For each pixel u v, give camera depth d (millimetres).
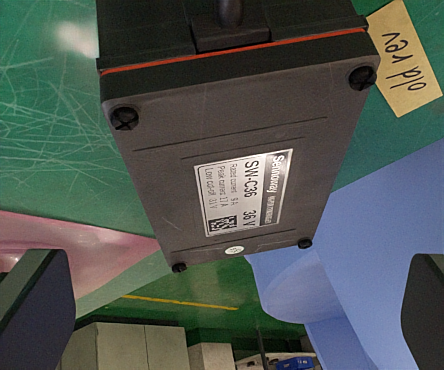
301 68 121
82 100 179
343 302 321
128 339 3325
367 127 236
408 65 197
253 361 4763
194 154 146
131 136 131
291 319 547
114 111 119
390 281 294
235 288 3328
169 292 3113
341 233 328
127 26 132
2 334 71
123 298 3039
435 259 90
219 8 119
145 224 288
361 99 136
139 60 124
